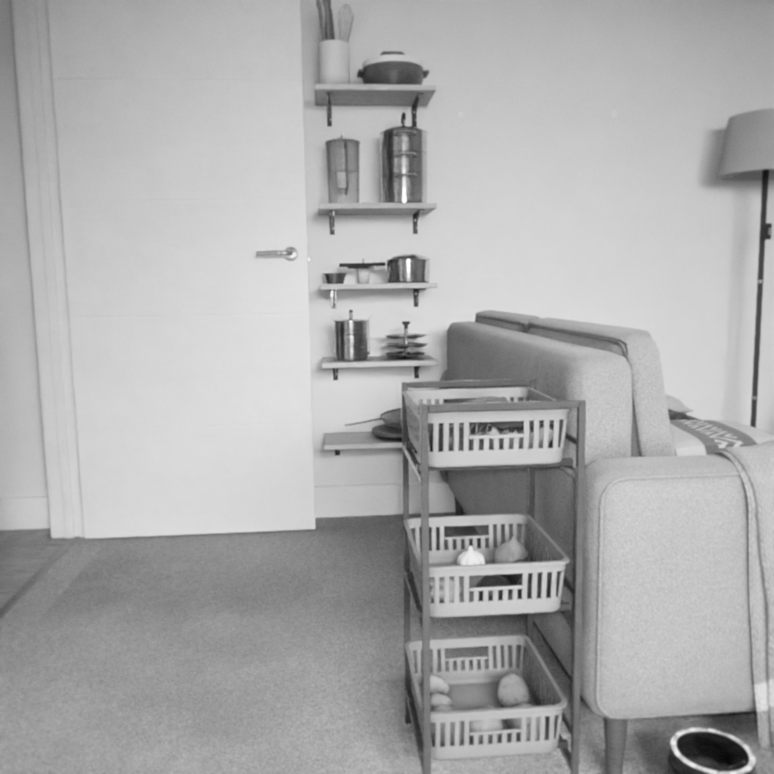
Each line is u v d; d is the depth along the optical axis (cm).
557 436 125.0
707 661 130.3
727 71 294.5
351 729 156.9
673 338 306.6
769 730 132.0
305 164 285.7
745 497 127.1
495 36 285.5
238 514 282.0
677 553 127.3
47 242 267.0
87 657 189.5
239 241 269.2
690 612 128.6
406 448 145.1
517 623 204.9
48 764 146.8
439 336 298.5
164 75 259.9
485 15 284.2
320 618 209.8
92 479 275.8
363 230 290.7
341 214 286.8
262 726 158.4
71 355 273.9
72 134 259.9
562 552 131.7
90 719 162.0
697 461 131.0
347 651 190.5
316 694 170.6
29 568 251.2
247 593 227.8
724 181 300.0
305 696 169.8
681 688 130.5
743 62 294.6
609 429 136.8
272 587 232.1
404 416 150.1
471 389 149.7
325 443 278.8
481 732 130.6
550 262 298.4
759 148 266.2
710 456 134.6
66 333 272.8
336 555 259.0
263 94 263.5
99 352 270.1
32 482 292.5
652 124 294.7
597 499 127.3
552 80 289.3
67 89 257.9
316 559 255.5
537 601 128.8
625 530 126.3
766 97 297.1
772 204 302.9
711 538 127.5
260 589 230.7
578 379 136.9
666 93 293.6
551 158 293.1
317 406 298.0
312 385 296.7
